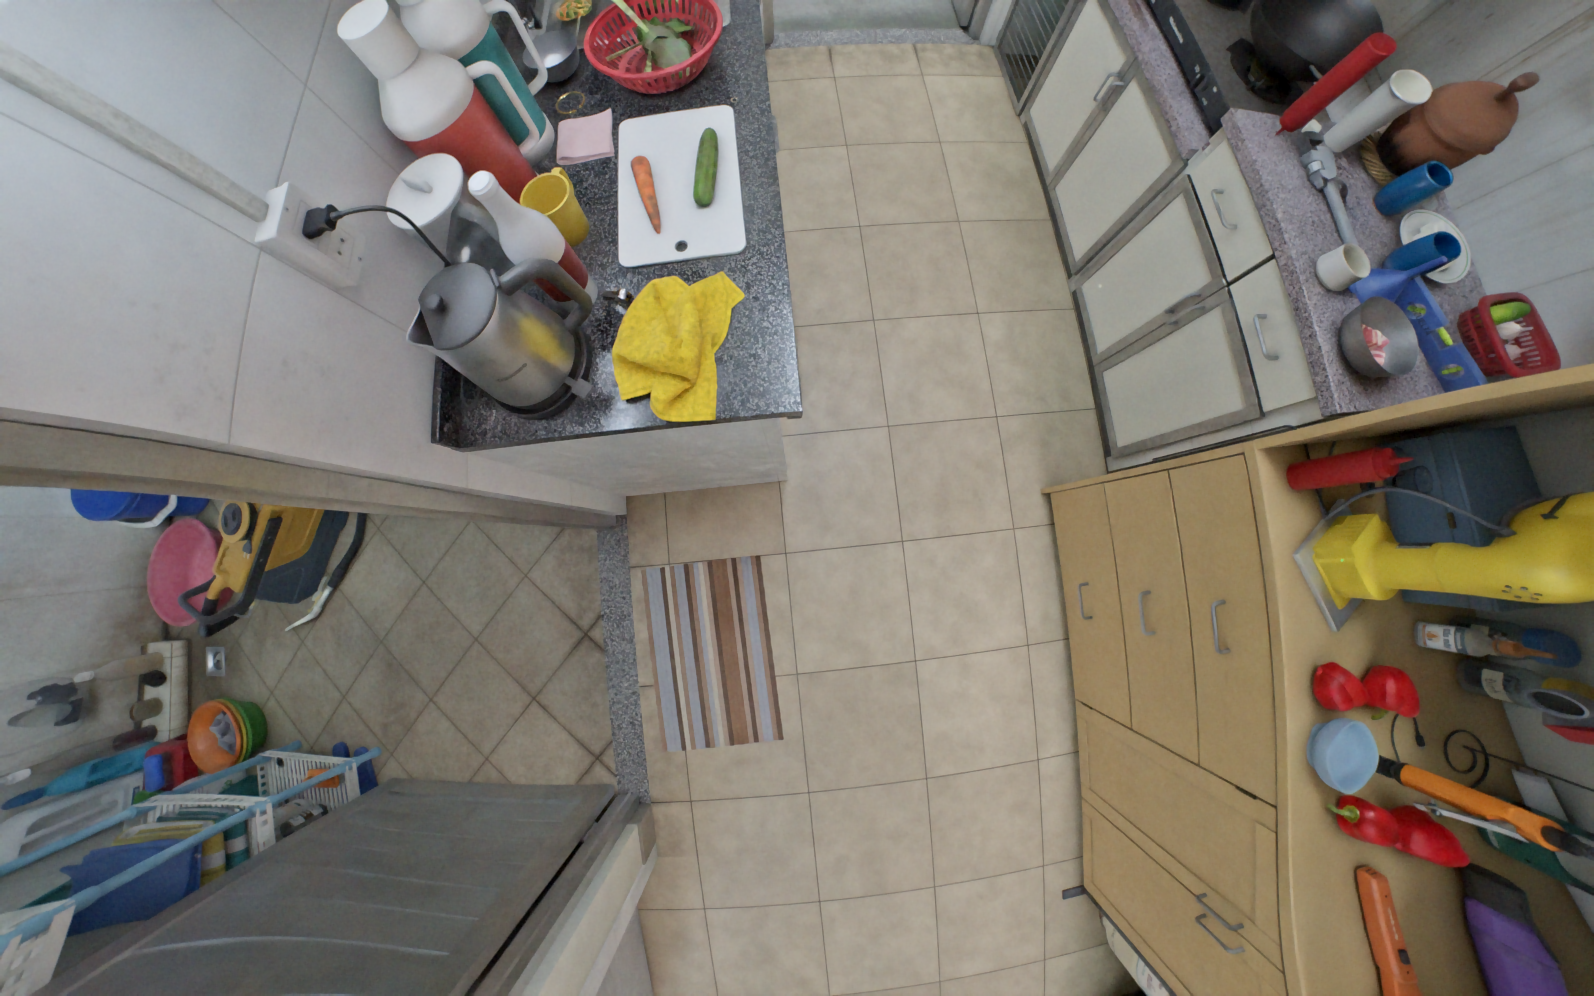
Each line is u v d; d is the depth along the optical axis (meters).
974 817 1.414
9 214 0.243
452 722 1.457
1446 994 0.597
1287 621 0.690
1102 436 1.582
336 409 0.503
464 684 1.475
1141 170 1.174
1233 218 0.909
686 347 0.681
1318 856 0.629
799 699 1.471
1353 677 0.611
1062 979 1.320
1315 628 0.687
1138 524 1.083
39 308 0.247
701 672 1.479
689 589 1.513
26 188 0.249
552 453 0.838
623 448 0.862
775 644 1.495
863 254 1.676
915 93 1.783
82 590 1.283
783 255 0.767
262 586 1.263
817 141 1.747
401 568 1.528
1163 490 0.988
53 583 1.232
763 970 1.342
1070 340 1.630
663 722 1.457
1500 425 0.641
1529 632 0.597
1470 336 0.746
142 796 1.245
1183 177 1.026
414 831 1.106
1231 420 1.013
